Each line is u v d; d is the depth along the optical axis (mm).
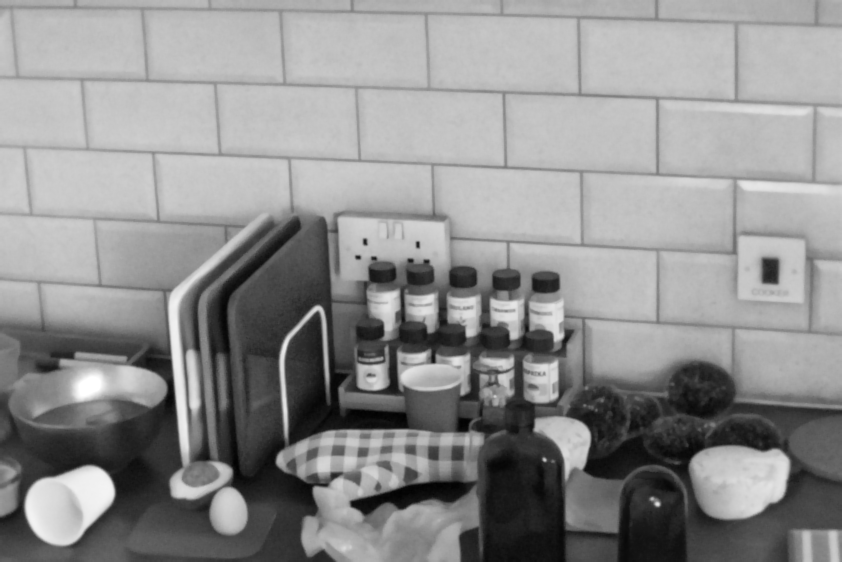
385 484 2361
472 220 2633
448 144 2608
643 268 2587
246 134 2687
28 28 2728
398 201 2656
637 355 2630
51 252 2834
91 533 2322
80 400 2573
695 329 2597
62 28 2713
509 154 2591
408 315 2620
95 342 2823
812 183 2490
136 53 2695
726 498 2273
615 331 2628
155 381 2535
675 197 2544
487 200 2618
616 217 2576
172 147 2725
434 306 2615
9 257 2857
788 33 2434
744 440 2368
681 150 2521
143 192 2760
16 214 2836
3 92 2772
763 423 2370
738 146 2498
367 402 2602
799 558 2167
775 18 2433
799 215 2504
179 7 2657
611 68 2512
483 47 2552
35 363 2799
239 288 2383
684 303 2587
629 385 2648
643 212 2563
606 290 2612
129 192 2766
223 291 2416
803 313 2547
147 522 2337
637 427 2488
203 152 2716
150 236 2779
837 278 2517
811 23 2424
